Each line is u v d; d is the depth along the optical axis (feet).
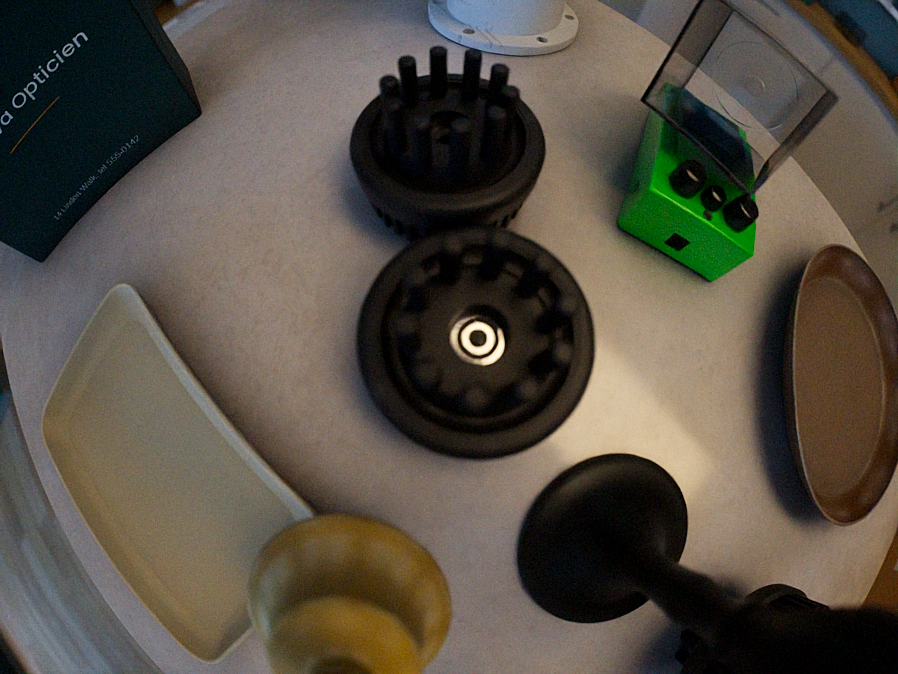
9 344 0.562
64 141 0.456
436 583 0.409
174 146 0.695
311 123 0.705
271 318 0.609
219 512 0.518
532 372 0.460
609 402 0.596
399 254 0.499
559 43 0.754
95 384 0.551
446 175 0.527
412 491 0.556
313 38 0.781
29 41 0.202
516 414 0.476
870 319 0.633
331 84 0.734
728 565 0.526
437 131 0.578
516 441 0.448
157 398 0.555
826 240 0.705
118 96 0.494
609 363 0.610
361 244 0.643
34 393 0.543
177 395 0.559
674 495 0.539
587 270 0.646
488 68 0.756
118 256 0.628
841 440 0.565
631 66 0.790
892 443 0.516
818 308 0.634
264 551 0.384
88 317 0.594
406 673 0.240
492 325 0.507
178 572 0.482
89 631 2.458
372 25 0.793
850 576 0.490
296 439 0.567
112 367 0.562
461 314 0.503
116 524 0.488
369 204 0.661
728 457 0.576
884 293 0.581
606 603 0.482
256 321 0.607
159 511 0.507
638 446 0.580
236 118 0.711
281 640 0.230
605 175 0.695
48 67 0.290
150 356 0.571
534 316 0.475
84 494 0.478
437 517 0.548
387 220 0.627
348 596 0.276
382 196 0.523
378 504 0.549
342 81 0.737
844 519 0.461
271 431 0.567
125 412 0.544
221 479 0.532
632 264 0.653
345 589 0.291
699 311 0.638
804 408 0.581
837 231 0.718
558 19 0.742
